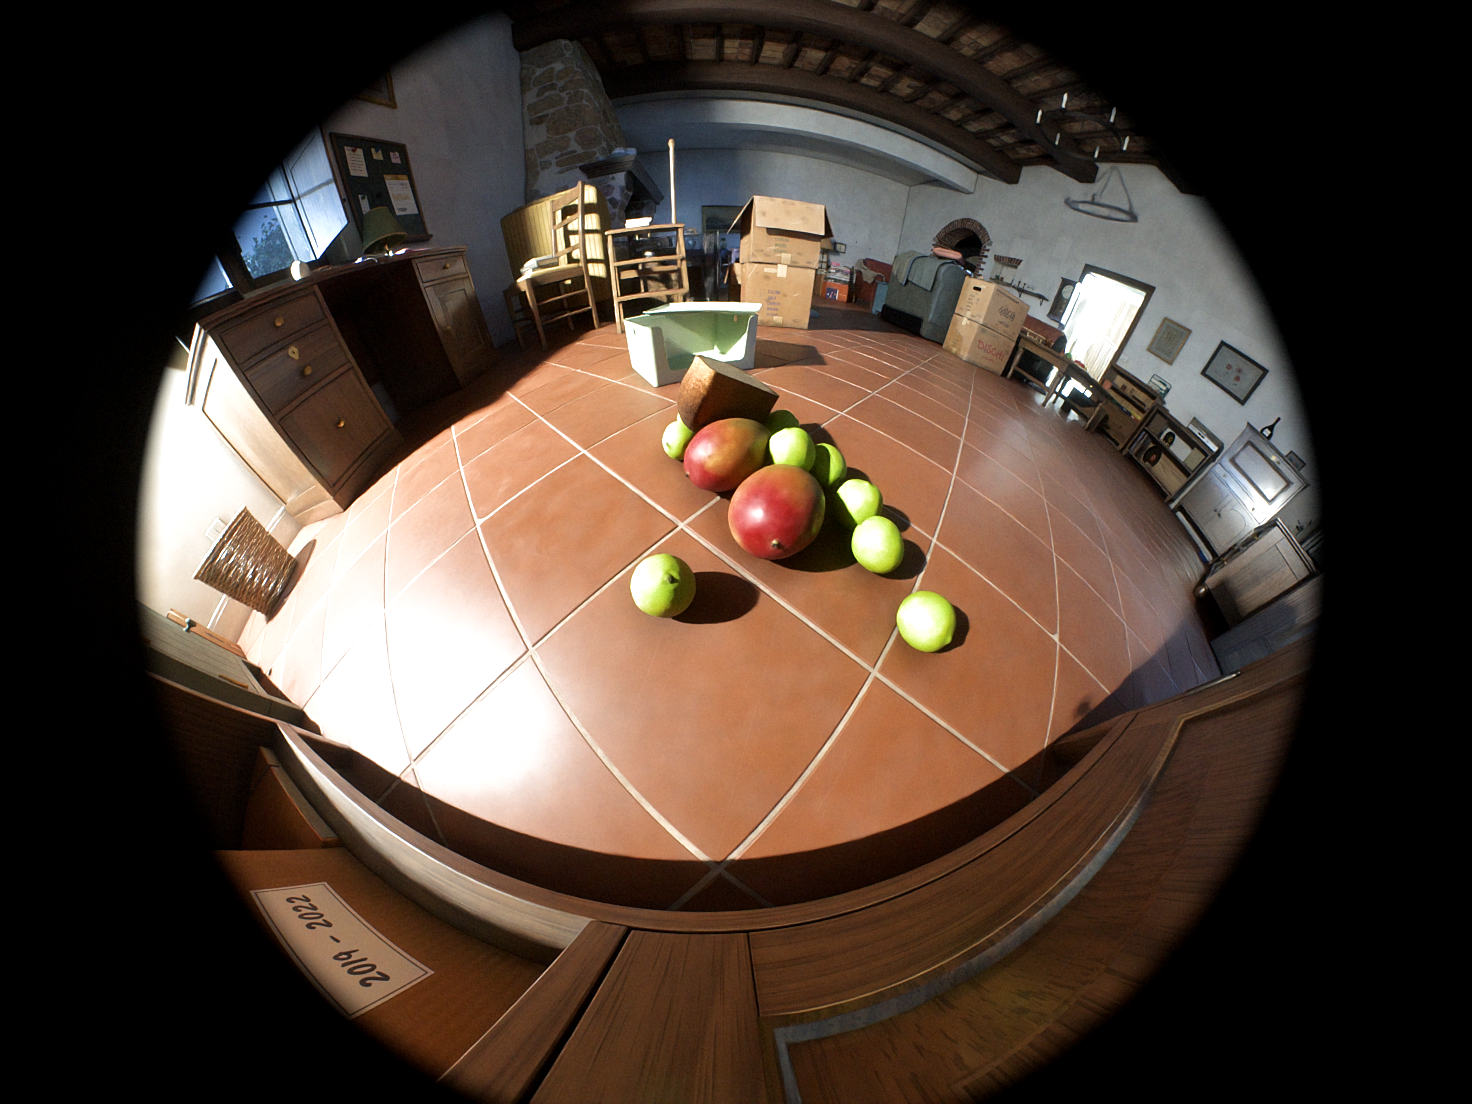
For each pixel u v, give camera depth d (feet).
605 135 2.969
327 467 1.164
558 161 3.074
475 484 1.499
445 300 2.148
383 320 1.644
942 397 2.616
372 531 1.265
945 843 0.504
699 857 0.556
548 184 3.590
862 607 1.038
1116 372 3.941
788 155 9.222
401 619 0.895
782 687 0.871
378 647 0.785
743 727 0.796
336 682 0.602
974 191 5.504
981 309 3.864
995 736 0.692
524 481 1.480
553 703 0.801
